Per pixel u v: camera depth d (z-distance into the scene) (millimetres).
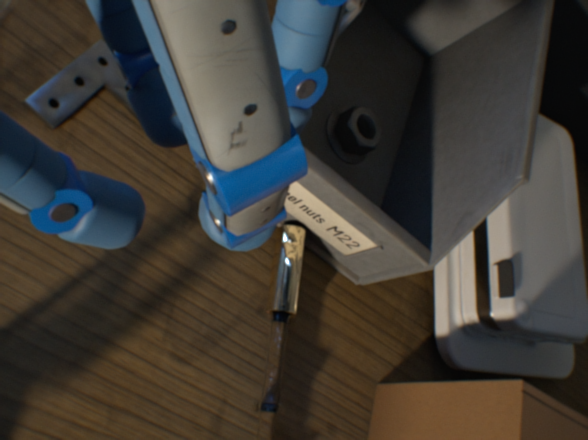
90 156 300
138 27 167
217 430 306
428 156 413
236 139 95
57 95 293
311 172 305
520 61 391
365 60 457
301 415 341
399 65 483
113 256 295
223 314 325
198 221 331
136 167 315
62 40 307
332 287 381
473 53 447
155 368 294
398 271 363
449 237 343
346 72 438
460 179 367
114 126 313
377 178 430
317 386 353
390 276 369
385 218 330
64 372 267
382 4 477
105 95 314
